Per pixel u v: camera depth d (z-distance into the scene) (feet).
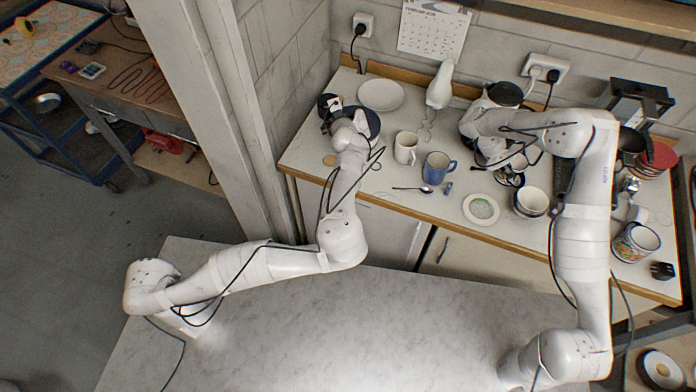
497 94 3.893
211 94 3.078
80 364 5.789
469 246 4.178
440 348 3.191
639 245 3.657
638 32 3.578
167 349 3.179
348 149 3.032
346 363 3.123
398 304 3.400
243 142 3.732
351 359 3.140
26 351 5.891
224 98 3.191
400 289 3.478
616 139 2.134
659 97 3.287
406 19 4.362
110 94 4.924
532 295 3.451
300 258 2.412
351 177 2.646
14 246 6.897
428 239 5.255
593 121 2.081
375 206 4.412
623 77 3.961
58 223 7.169
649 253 3.408
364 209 4.572
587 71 4.057
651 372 4.264
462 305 3.397
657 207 3.980
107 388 3.013
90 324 6.124
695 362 4.476
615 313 4.106
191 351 3.170
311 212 5.227
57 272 6.620
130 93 4.935
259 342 3.213
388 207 4.048
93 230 7.088
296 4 3.842
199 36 2.667
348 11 4.604
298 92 4.598
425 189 4.084
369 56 5.019
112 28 5.744
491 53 4.319
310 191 4.745
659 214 3.932
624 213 3.937
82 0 6.309
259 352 3.168
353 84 5.050
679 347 4.570
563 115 2.146
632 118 3.580
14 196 7.508
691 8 2.931
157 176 7.798
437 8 4.119
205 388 3.015
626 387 4.324
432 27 4.316
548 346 2.283
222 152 3.821
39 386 5.618
